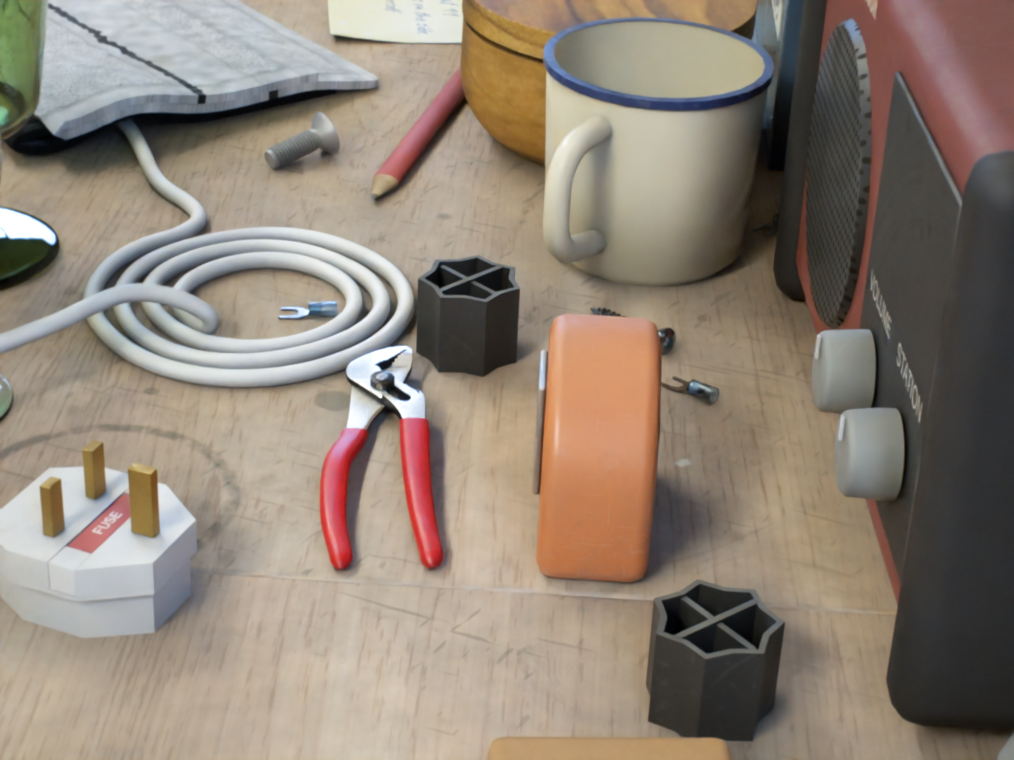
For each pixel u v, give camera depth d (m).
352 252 0.806
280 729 0.563
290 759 0.552
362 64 0.990
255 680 0.581
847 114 0.668
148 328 0.755
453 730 0.566
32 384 0.716
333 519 0.641
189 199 0.836
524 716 0.572
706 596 0.580
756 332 0.773
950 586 0.538
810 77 0.749
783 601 0.625
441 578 0.627
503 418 0.711
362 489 0.668
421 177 0.881
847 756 0.564
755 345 0.765
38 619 0.598
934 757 0.565
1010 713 0.558
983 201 0.490
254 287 0.786
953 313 0.509
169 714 0.566
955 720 0.560
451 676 0.586
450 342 0.730
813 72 0.747
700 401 0.727
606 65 0.833
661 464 0.690
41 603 0.594
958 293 0.505
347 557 0.627
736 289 0.803
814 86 0.749
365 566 0.631
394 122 0.931
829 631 0.613
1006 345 0.504
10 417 0.697
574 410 0.609
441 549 0.632
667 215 0.781
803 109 0.755
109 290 0.718
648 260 0.791
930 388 0.545
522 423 0.709
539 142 0.871
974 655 0.548
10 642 0.591
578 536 0.617
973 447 0.518
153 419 0.700
